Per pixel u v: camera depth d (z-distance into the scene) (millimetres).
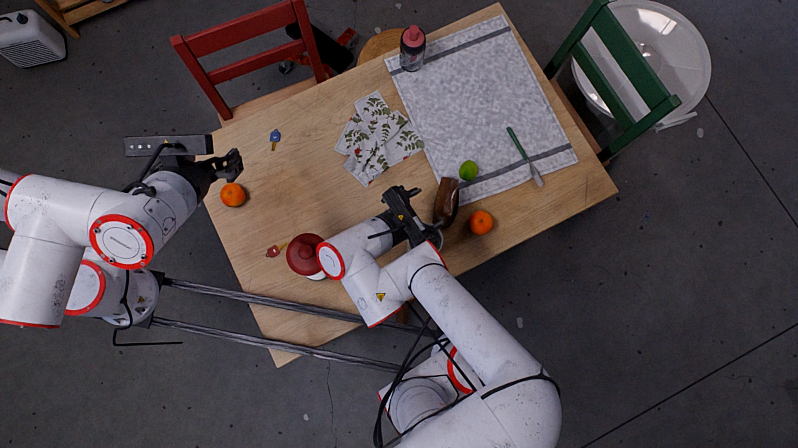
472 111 1369
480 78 1391
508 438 570
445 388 985
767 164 2124
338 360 1204
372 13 2279
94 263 1036
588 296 1997
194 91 2189
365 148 1325
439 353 1041
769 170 2118
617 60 1388
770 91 2200
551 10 2286
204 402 1901
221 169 825
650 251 2039
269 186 1323
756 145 2143
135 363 1932
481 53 1408
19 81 2196
